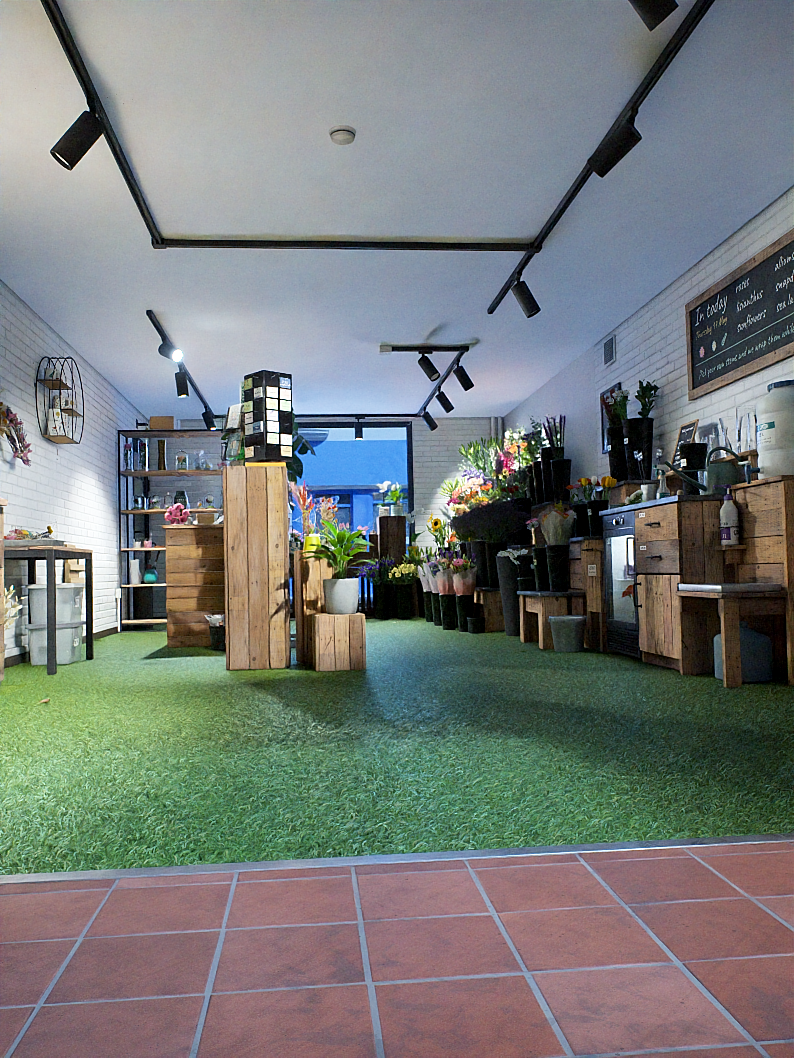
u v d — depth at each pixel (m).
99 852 1.770
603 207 4.568
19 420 5.751
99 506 7.908
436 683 4.191
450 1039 1.012
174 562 6.615
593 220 4.737
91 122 3.331
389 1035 1.024
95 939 1.314
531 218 4.690
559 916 1.359
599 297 6.100
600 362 7.246
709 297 5.222
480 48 3.146
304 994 1.127
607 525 5.368
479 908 1.400
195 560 6.629
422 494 10.713
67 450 6.895
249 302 6.029
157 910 1.421
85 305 6.011
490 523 7.359
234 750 2.722
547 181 4.245
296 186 4.235
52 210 4.446
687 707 3.319
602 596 5.504
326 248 4.967
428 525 10.707
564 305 6.268
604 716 3.235
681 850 1.657
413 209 4.538
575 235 4.946
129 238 4.838
